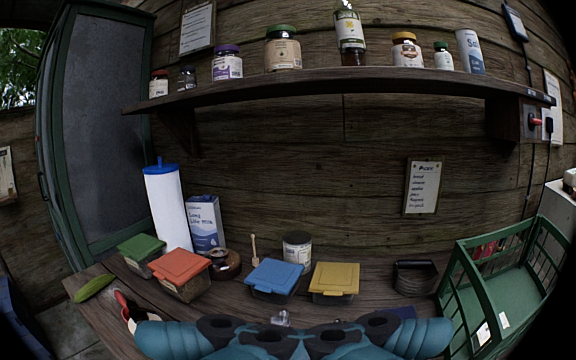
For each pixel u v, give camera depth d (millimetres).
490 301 97
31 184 767
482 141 418
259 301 431
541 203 201
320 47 576
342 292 364
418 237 531
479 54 268
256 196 725
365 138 565
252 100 679
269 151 683
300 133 633
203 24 667
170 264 441
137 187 770
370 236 593
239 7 648
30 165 771
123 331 247
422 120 496
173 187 574
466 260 221
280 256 633
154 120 862
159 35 795
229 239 798
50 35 429
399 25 471
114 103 656
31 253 600
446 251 459
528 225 173
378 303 361
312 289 389
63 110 441
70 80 451
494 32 304
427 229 519
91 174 564
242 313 387
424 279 384
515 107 216
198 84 742
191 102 551
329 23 547
